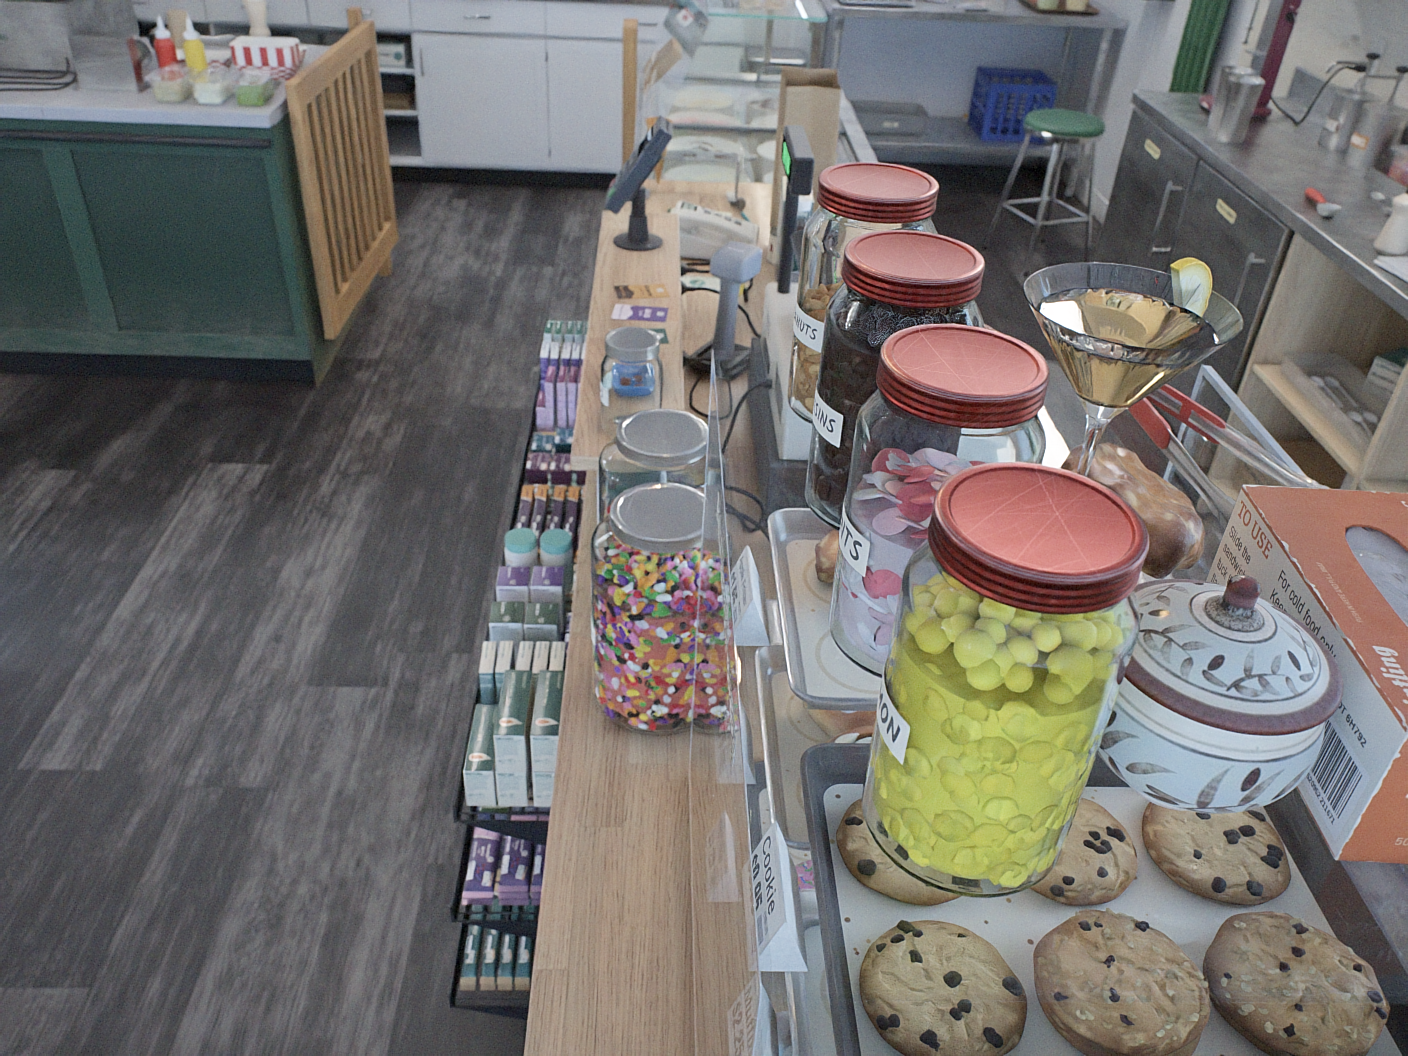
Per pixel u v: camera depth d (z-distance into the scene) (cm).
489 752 146.2
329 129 363.2
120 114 322.1
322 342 380.9
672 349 167.2
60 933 205.2
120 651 267.3
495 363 397.2
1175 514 66.9
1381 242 262.2
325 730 249.3
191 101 330.4
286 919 209.7
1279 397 295.9
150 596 284.4
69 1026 190.8
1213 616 49.5
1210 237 329.9
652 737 125.7
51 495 318.8
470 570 299.0
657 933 105.1
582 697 130.4
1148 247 371.2
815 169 237.7
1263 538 59.8
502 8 499.2
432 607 285.7
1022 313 453.2
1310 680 48.4
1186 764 48.6
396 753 244.7
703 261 241.2
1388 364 290.4
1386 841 50.9
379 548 305.2
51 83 337.6
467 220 511.2
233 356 368.2
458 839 226.5
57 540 301.7
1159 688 48.4
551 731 140.6
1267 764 48.1
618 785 119.8
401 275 456.9
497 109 523.8
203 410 361.4
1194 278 62.4
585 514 161.1
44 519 309.2
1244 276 302.6
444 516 318.9
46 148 328.5
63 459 334.3
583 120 527.6
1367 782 49.6
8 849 219.7
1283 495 61.7
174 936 205.7
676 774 121.4
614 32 506.0
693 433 130.6
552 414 224.1
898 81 590.0
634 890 108.9
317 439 349.9
